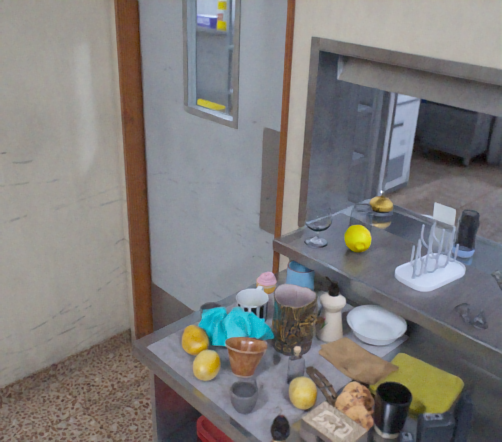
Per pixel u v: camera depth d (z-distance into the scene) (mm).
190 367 1431
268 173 1994
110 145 2483
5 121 2132
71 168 2388
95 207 2533
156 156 2466
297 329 1440
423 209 4619
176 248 2553
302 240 1718
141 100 2430
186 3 2053
